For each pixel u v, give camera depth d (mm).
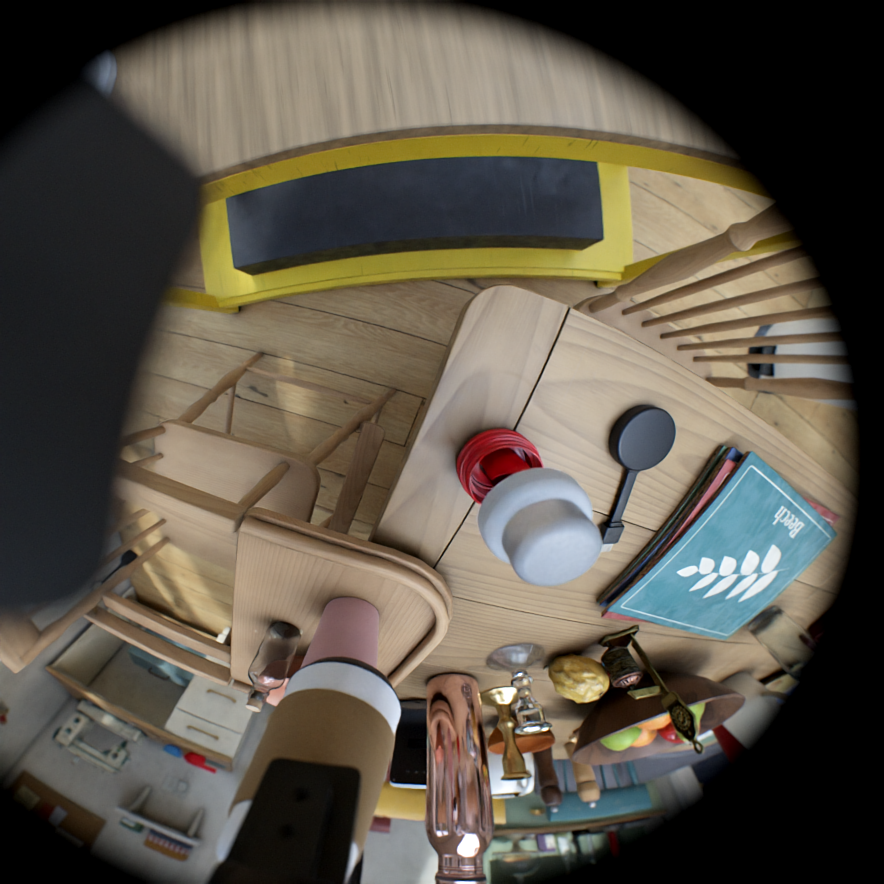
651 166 154
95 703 1065
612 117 120
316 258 647
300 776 64
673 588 221
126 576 469
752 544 186
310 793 58
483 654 328
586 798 333
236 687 399
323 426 1032
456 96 138
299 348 933
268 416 1049
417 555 273
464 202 501
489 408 208
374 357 911
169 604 1723
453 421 217
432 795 215
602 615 255
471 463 195
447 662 344
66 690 1203
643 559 229
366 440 662
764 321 202
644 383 178
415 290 808
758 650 274
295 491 479
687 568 209
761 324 208
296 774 65
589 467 212
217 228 674
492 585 276
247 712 1251
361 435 659
